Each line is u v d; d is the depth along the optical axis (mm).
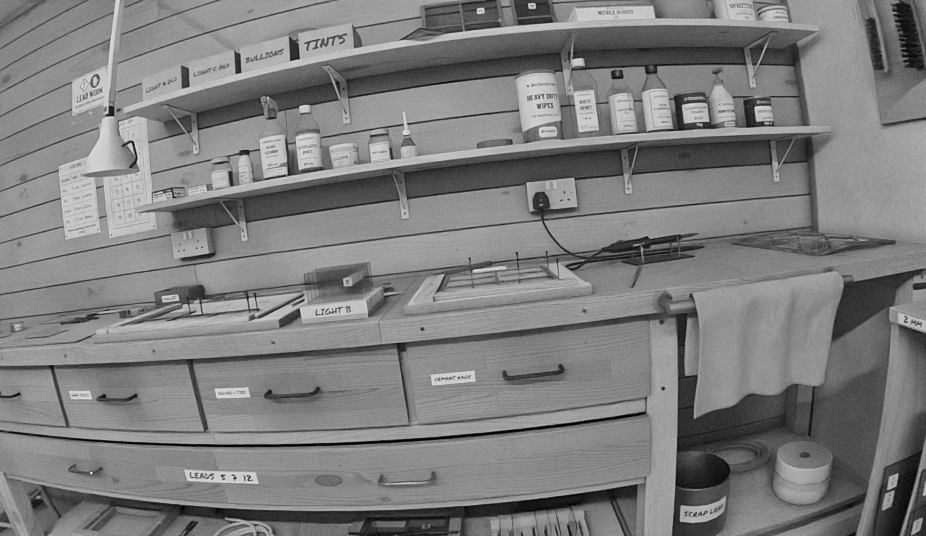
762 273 870
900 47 788
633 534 1159
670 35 1275
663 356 924
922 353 642
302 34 1259
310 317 951
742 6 1199
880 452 671
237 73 1300
